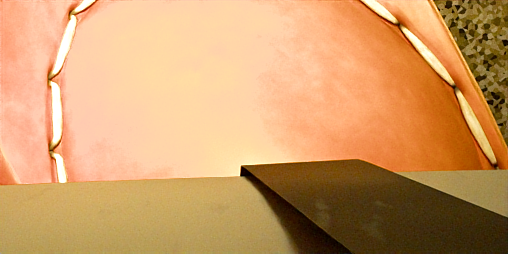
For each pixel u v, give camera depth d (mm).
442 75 185
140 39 166
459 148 176
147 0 171
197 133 159
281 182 101
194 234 90
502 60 217
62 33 171
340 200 88
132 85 163
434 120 173
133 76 163
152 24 167
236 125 159
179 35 165
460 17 214
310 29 169
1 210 103
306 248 85
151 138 160
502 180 109
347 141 161
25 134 161
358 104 165
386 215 79
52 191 111
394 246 67
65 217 98
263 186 108
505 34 215
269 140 159
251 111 160
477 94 185
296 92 162
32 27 166
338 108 163
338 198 89
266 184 100
